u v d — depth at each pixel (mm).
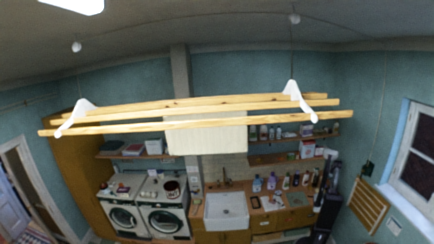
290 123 2189
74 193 1870
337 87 1971
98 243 2141
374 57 1255
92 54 1332
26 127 1412
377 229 1151
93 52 1253
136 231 2065
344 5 556
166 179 2248
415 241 666
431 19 369
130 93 2064
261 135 2024
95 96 2069
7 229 1467
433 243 487
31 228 1974
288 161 2074
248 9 738
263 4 664
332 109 2127
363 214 1398
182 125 590
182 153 954
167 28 984
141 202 1856
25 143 1364
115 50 1418
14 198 1881
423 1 278
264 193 2192
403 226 841
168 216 1871
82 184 1805
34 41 519
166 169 2404
